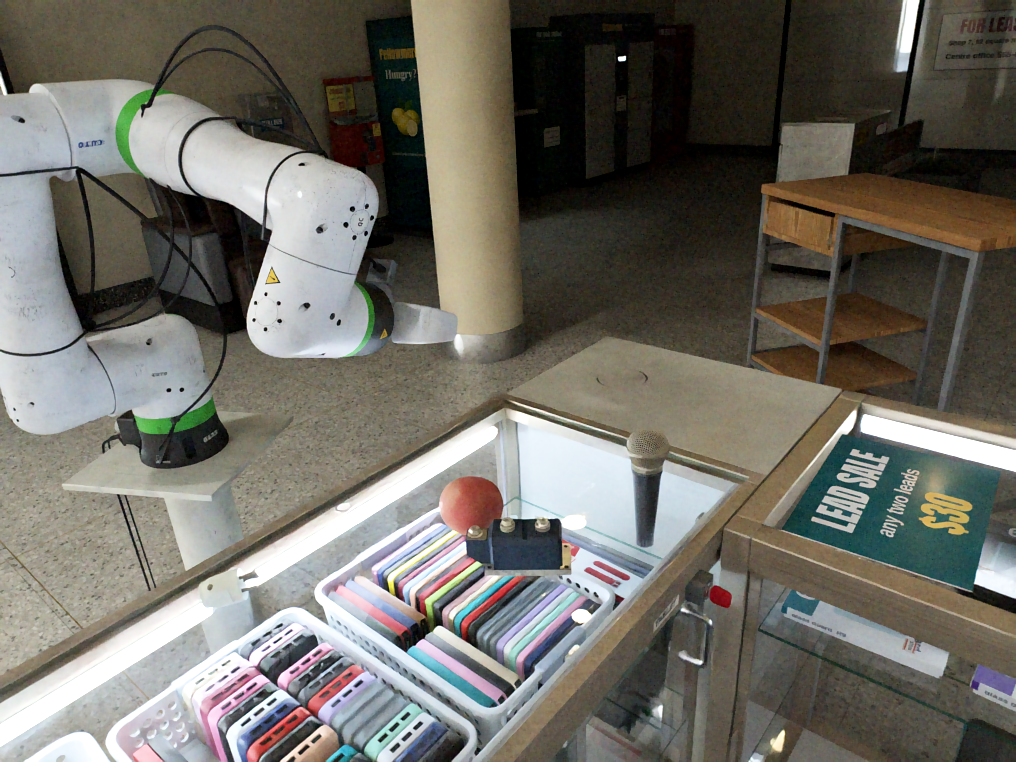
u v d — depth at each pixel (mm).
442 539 1111
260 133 5632
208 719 815
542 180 8162
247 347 4301
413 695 834
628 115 8844
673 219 6770
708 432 1159
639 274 5220
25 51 4436
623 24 8325
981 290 4507
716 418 1200
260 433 1384
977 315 4126
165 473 1265
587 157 8387
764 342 3935
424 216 6577
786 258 5038
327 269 797
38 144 905
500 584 1009
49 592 2350
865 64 8737
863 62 8743
